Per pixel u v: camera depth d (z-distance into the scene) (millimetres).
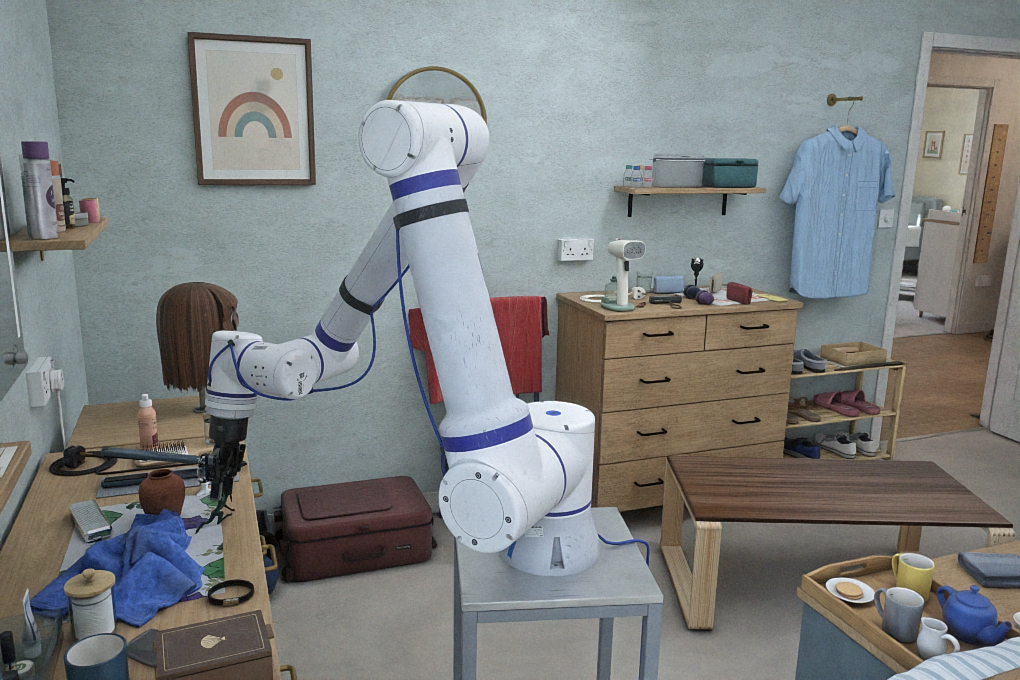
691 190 3314
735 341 3235
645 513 3465
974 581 2117
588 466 1519
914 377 5558
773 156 3629
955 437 4436
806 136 3666
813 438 4091
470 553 1584
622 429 3141
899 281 4037
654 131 3395
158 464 1969
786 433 4021
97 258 2769
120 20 2635
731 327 3212
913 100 3826
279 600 2769
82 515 1655
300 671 2407
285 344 1628
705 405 3254
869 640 1854
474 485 1318
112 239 2772
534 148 3228
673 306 3167
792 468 2961
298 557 2852
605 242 3432
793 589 2900
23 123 2104
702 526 2553
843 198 3639
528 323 3297
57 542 1598
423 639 2571
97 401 2872
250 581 1474
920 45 3771
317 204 2984
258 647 1159
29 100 2200
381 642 2552
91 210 2134
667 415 3200
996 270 6854
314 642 2545
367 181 3028
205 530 1656
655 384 3147
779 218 3716
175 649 1151
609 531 1684
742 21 3423
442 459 1428
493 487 1300
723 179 3382
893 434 3879
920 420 4698
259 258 2955
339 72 2907
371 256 1561
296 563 2858
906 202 3938
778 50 3515
